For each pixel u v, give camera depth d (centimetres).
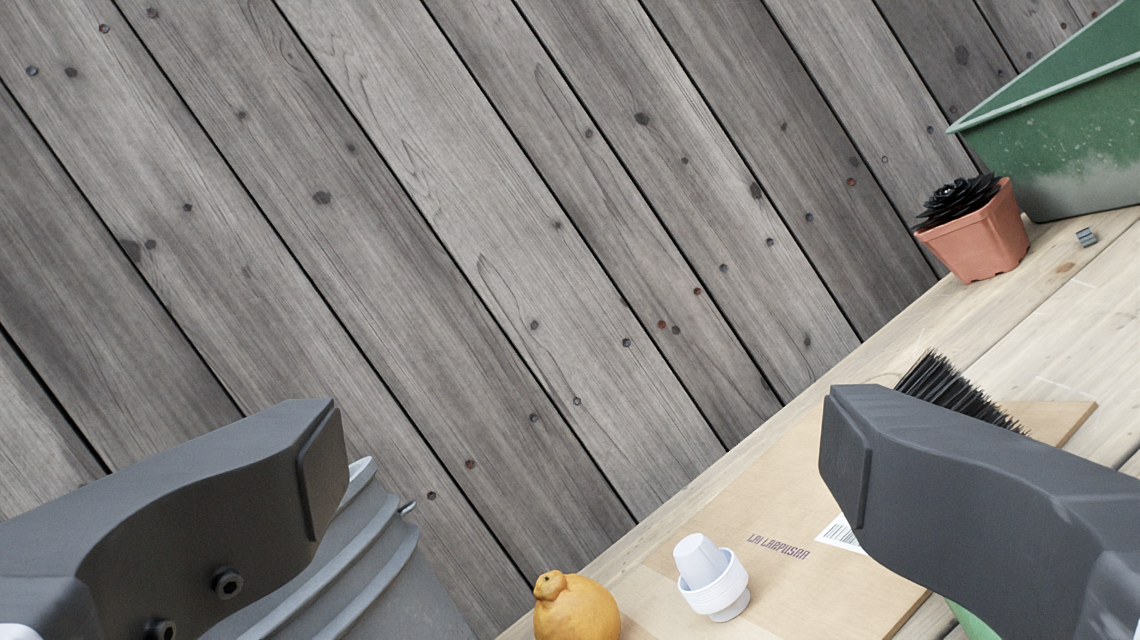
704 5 90.1
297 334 77.8
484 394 81.8
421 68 82.1
